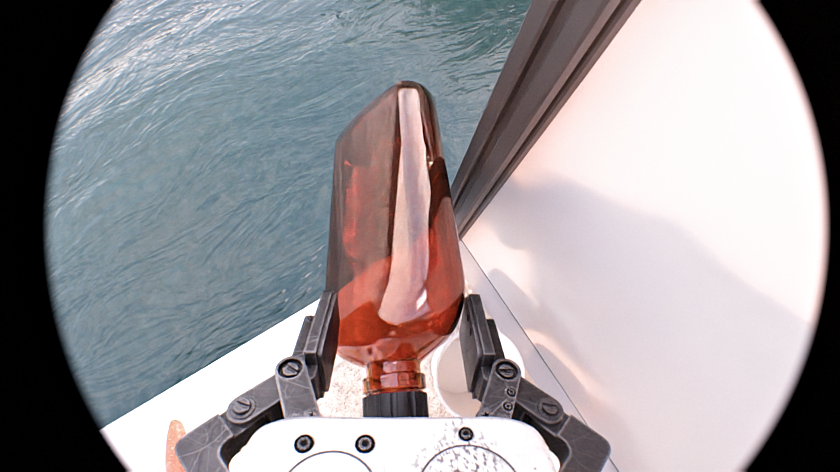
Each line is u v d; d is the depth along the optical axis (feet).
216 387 1.136
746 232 0.434
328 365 0.493
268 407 0.390
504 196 0.968
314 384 0.441
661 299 0.643
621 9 0.402
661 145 0.491
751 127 0.367
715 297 0.528
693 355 0.630
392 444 0.328
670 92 0.438
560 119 0.644
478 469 0.312
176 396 1.101
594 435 0.401
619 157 0.571
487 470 0.312
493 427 0.358
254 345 1.203
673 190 0.510
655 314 0.677
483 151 0.780
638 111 0.496
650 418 0.869
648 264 0.631
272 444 0.316
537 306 1.145
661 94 0.451
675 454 0.836
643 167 0.539
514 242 1.056
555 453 0.412
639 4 0.409
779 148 0.346
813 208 0.333
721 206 0.451
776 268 0.412
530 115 0.567
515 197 0.921
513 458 0.326
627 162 0.562
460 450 0.329
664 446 0.868
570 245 0.819
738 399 0.565
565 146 0.670
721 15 0.331
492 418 0.370
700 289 0.549
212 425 0.365
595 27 0.398
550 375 1.324
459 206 1.083
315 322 0.483
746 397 0.545
